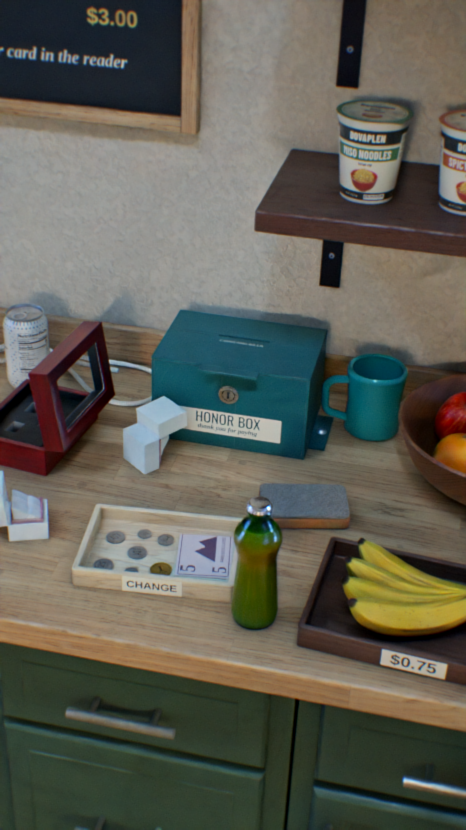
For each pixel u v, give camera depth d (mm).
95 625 1246
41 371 1408
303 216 1321
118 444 1558
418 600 1234
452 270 1575
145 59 1500
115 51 1504
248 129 1535
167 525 1393
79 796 1443
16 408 1572
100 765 1403
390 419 1574
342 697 1195
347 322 1654
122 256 1681
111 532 1377
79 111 1551
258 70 1490
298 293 1647
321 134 1516
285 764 1354
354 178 1345
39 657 1327
